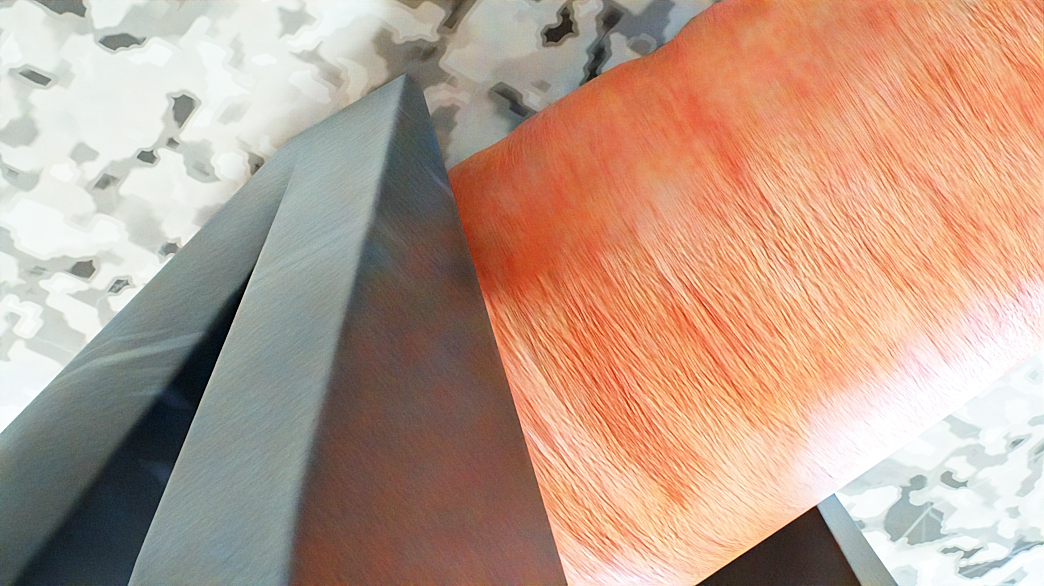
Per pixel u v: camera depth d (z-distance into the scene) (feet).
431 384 0.249
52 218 0.397
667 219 0.319
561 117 0.347
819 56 0.316
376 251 0.267
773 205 0.313
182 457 0.229
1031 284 0.316
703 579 0.364
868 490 0.490
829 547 0.381
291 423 0.214
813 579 0.380
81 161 0.388
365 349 0.237
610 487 0.326
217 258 0.324
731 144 0.318
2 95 0.375
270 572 0.181
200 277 0.320
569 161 0.334
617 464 0.324
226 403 0.237
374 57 0.380
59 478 0.281
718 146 0.319
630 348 0.319
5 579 0.265
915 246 0.310
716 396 0.320
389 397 0.233
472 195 0.345
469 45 0.381
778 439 0.325
